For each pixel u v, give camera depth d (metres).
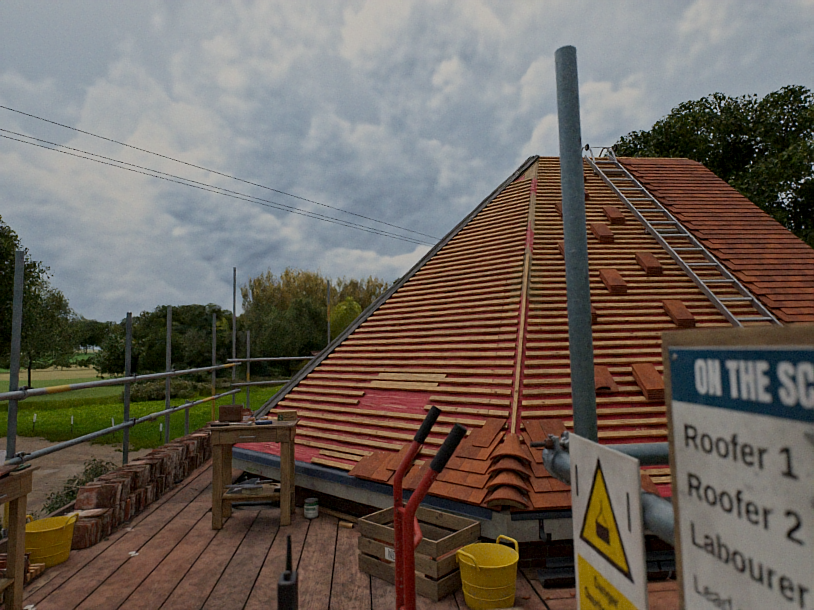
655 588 2.797
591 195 6.411
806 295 4.831
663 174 6.941
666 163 7.249
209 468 5.914
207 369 7.525
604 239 5.505
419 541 1.263
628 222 5.894
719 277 5.077
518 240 5.625
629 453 1.130
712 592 0.551
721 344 0.537
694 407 0.576
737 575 0.514
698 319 4.539
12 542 2.615
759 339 0.486
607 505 0.819
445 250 6.387
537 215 5.943
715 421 0.543
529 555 3.205
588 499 0.887
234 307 9.523
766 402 0.474
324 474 4.097
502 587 2.564
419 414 4.089
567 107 1.133
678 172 7.008
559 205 6.012
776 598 0.466
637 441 3.476
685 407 0.592
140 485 4.552
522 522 2.992
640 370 3.884
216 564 3.241
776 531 0.465
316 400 5.060
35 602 2.794
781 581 0.460
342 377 5.136
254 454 4.818
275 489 4.009
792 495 0.447
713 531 0.548
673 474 0.623
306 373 5.560
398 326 5.464
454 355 4.486
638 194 6.499
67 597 2.844
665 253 5.458
